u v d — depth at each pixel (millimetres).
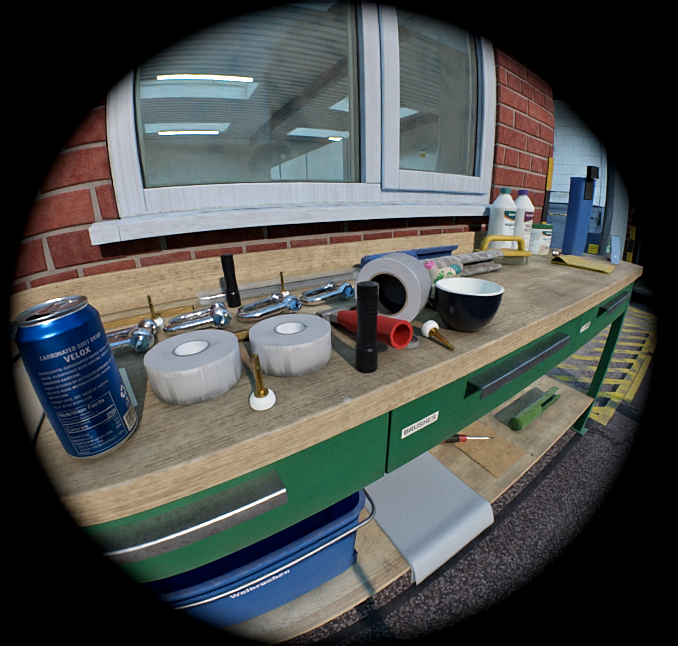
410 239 851
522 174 1079
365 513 744
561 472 1004
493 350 374
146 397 274
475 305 355
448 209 856
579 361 1763
